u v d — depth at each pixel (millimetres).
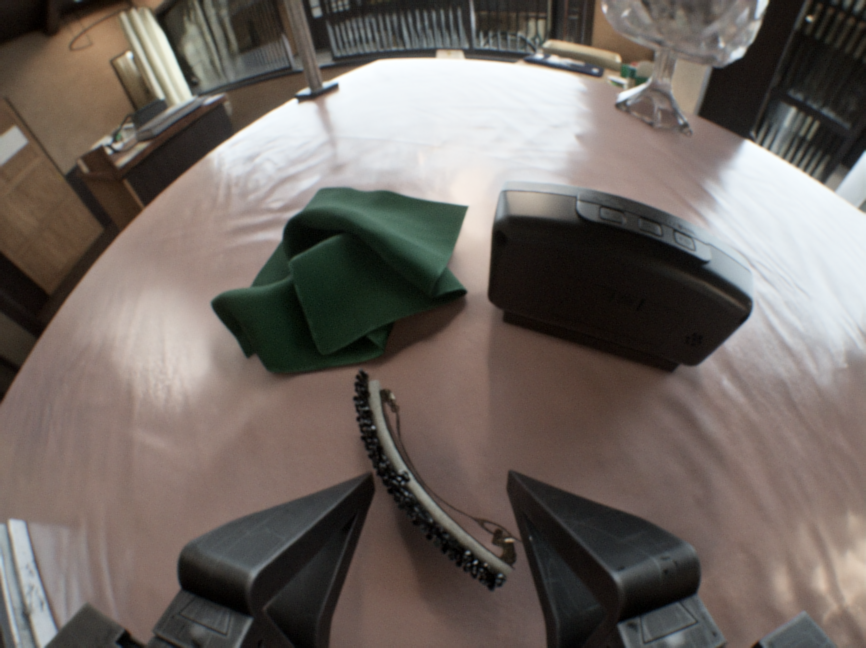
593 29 921
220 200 266
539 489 87
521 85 373
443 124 292
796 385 108
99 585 80
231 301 153
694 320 95
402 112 326
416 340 156
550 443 122
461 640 81
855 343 108
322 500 82
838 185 2004
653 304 100
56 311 1795
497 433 128
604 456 115
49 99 1189
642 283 95
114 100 1858
